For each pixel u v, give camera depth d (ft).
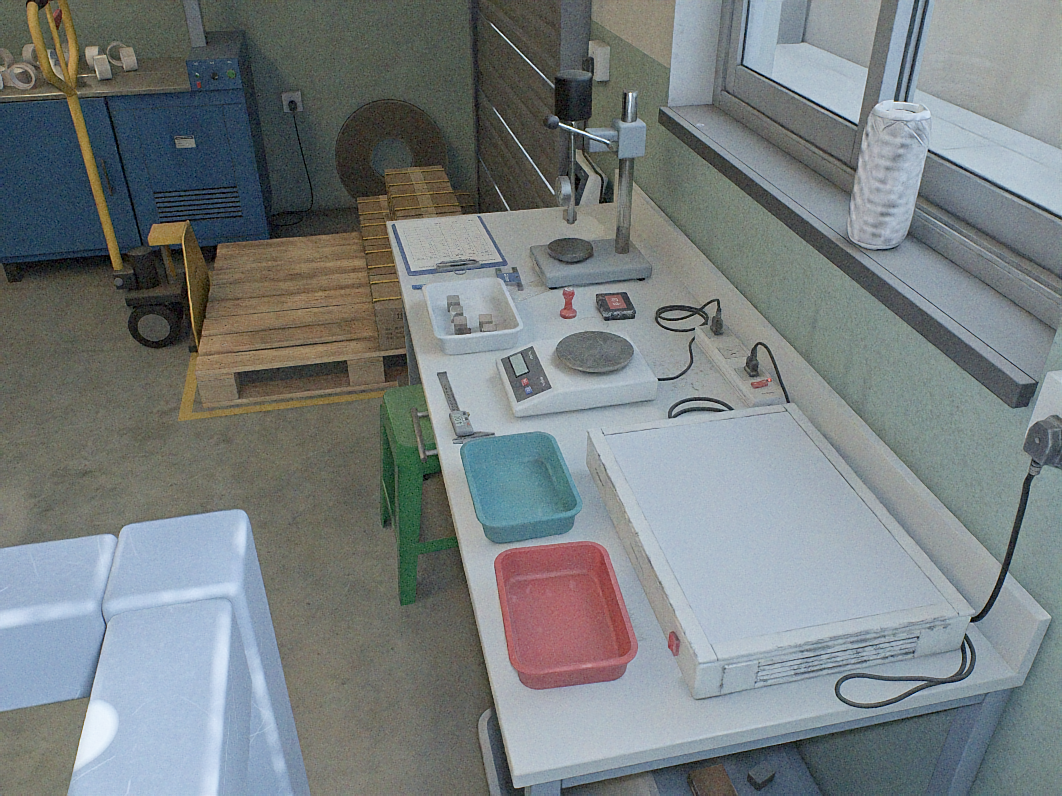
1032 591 3.415
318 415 9.757
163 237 10.367
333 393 10.136
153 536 0.692
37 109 11.431
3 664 0.643
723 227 5.799
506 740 3.216
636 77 7.082
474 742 6.259
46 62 8.768
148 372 10.540
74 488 8.687
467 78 14.426
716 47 6.349
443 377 5.318
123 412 9.818
